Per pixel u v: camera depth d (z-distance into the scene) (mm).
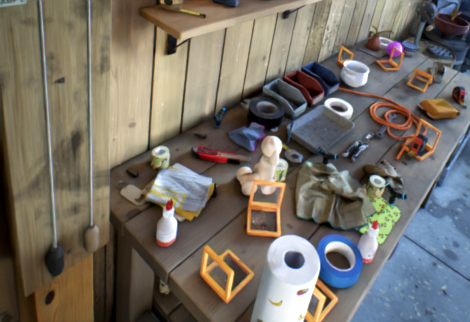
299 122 1507
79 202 903
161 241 964
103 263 1303
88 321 1130
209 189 1145
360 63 1932
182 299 901
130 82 1101
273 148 1133
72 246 938
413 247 2146
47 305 977
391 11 2690
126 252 1231
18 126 718
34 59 694
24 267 850
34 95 720
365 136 1522
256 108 1471
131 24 1029
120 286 1319
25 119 723
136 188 1110
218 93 1452
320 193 1209
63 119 787
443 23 2870
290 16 1651
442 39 2970
